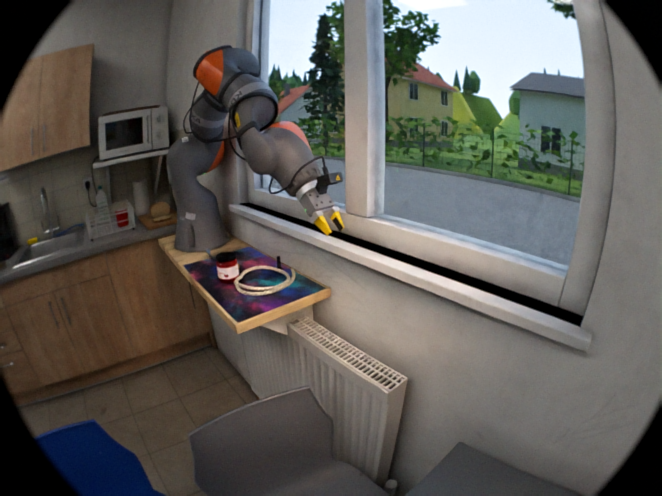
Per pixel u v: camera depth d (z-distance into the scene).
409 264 0.711
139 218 1.797
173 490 1.006
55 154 1.354
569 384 0.456
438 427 0.740
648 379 0.314
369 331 0.861
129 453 0.589
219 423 0.638
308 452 0.801
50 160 1.459
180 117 1.705
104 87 1.597
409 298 0.731
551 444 0.486
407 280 0.678
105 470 0.534
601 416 0.394
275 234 1.109
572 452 0.441
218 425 0.635
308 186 0.762
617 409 0.365
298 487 0.756
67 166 1.571
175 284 1.813
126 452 0.583
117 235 1.550
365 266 0.816
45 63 1.020
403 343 0.776
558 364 0.474
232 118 0.799
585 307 0.455
